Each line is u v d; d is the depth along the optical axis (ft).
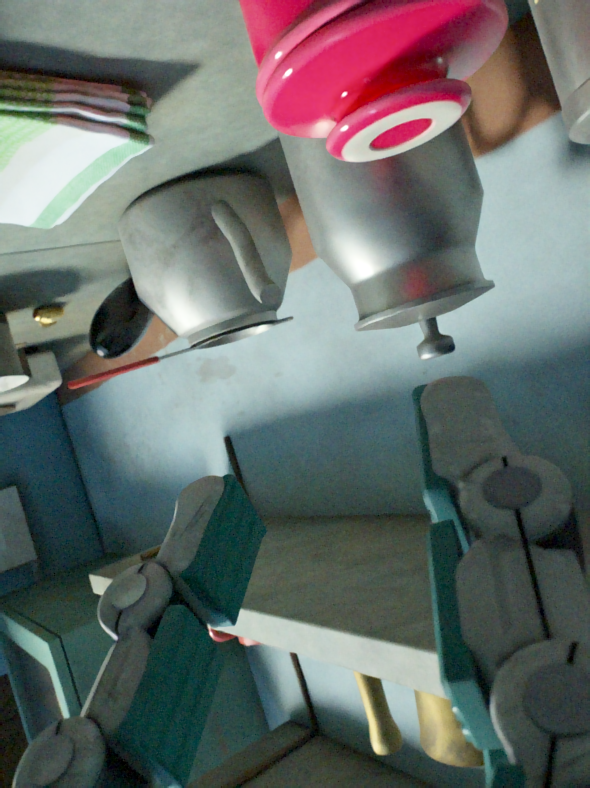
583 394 1.589
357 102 0.825
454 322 1.852
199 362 3.150
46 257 2.140
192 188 1.787
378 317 1.304
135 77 1.244
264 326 2.085
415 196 1.222
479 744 0.274
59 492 5.113
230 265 1.804
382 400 2.172
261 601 1.718
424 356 1.382
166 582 0.404
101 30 1.075
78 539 5.127
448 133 1.259
